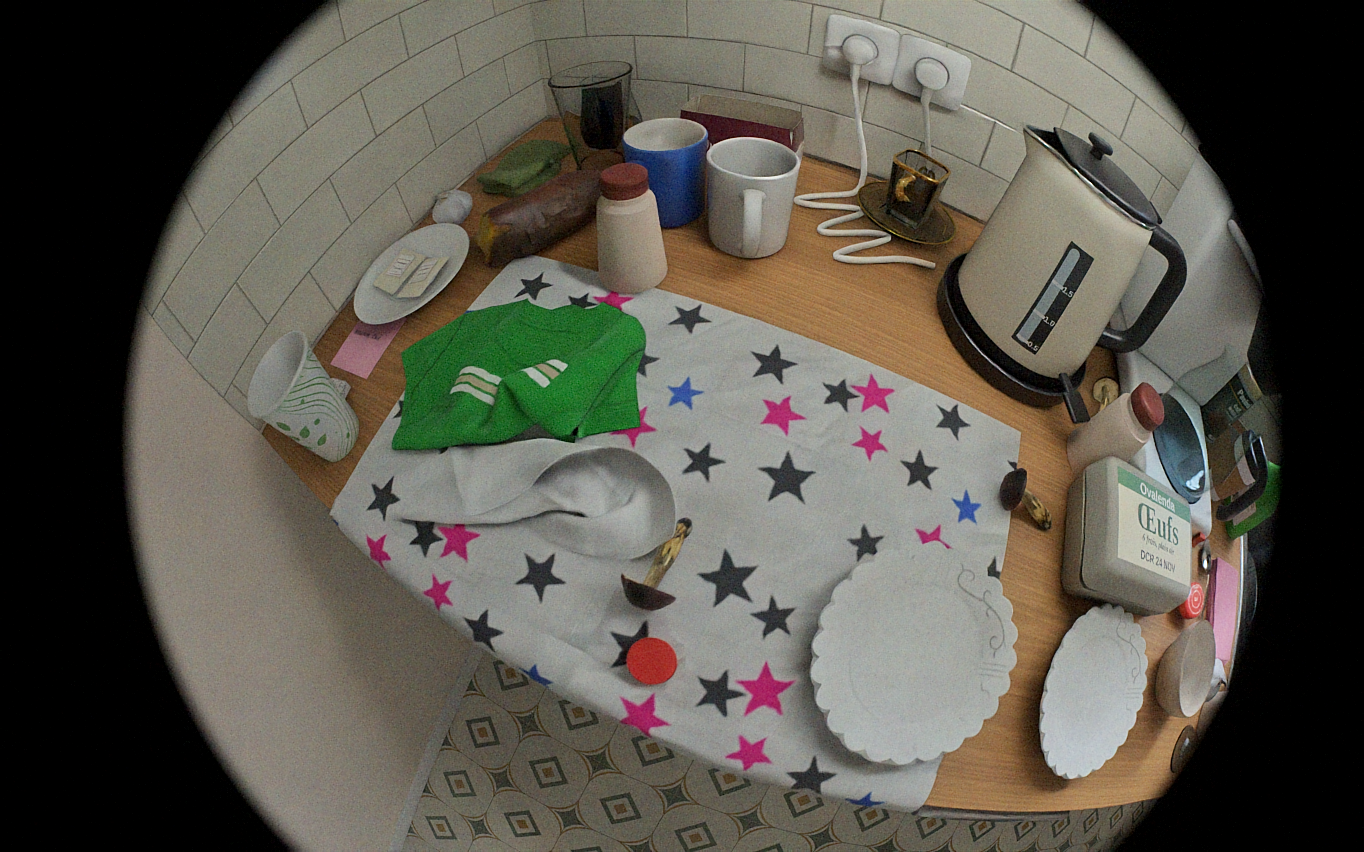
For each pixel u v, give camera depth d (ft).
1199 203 0.613
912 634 0.895
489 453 1.090
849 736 0.770
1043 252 0.878
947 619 0.902
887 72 1.210
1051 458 1.118
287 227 0.972
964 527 1.036
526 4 1.315
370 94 0.982
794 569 1.003
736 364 1.229
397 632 2.363
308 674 1.570
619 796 3.031
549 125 1.923
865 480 1.094
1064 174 0.709
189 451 0.810
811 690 0.885
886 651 0.882
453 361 1.233
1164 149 0.720
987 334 1.170
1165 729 0.663
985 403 1.195
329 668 1.746
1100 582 0.794
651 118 1.842
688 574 1.001
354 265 1.371
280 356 0.908
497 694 3.388
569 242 1.466
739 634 0.943
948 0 0.826
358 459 1.115
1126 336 1.026
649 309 1.319
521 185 1.557
